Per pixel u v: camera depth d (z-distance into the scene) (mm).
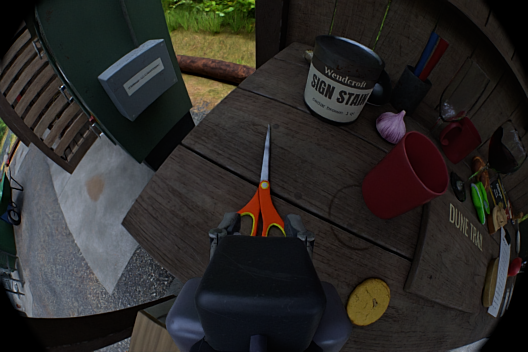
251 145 252
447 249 151
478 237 145
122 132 684
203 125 270
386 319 133
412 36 240
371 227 196
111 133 623
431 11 143
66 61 253
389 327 126
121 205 1047
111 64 452
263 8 360
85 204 1021
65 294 578
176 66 788
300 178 229
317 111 267
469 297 91
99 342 160
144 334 164
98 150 1287
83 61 325
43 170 1166
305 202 214
